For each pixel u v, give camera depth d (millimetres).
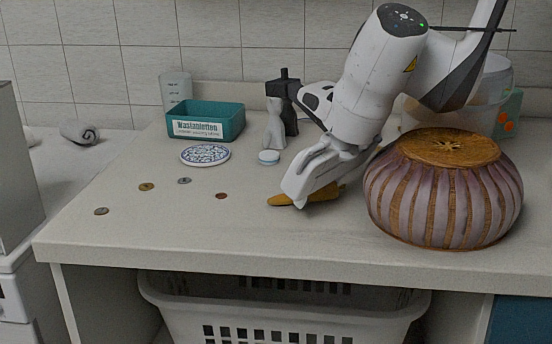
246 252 710
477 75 694
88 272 893
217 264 722
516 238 730
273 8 1149
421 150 730
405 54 627
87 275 890
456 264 677
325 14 1140
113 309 999
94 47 1250
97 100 1314
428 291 954
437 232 681
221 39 1197
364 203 827
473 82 694
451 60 690
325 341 1206
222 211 812
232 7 1161
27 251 828
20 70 1305
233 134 1065
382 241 728
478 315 749
